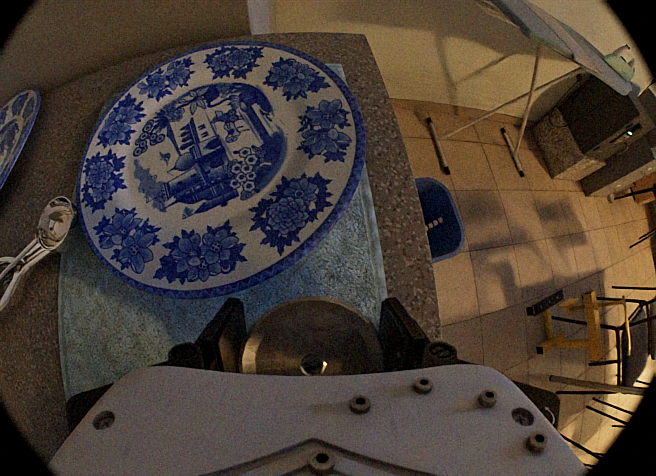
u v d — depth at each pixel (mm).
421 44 915
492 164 1305
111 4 136
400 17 785
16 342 104
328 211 134
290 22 800
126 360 116
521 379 932
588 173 1236
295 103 167
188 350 76
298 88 167
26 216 138
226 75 174
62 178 152
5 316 108
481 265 1108
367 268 145
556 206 1273
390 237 156
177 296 115
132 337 121
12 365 96
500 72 1016
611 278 1151
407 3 716
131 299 128
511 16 431
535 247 1165
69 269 127
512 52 869
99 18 144
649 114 651
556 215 1250
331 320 116
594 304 712
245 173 149
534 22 429
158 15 171
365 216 155
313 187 141
